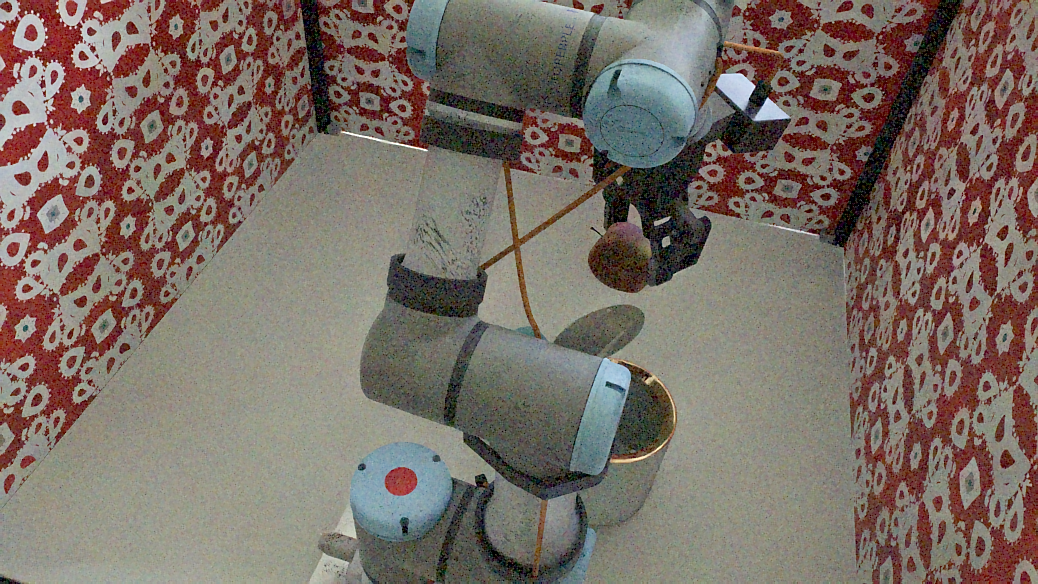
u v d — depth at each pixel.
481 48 0.461
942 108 0.962
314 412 0.988
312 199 1.289
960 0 0.986
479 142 0.473
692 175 0.604
